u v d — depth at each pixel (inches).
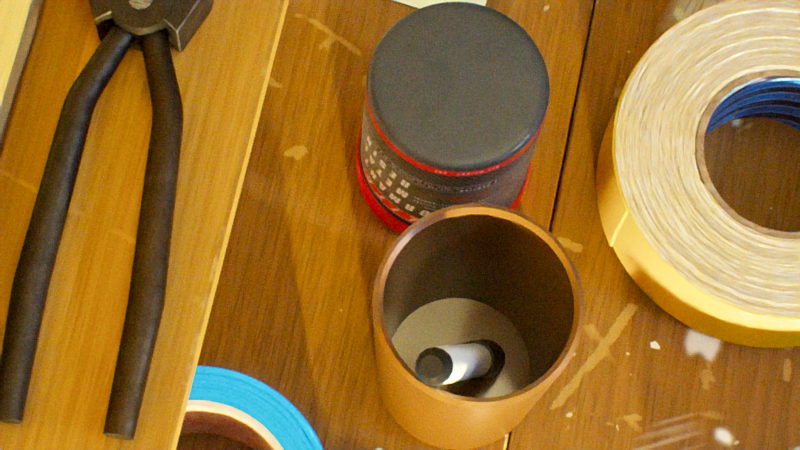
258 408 29.76
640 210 31.15
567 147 33.52
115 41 25.20
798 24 32.33
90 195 25.11
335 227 32.82
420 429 30.69
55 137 24.83
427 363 26.54
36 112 25.43
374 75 29.66
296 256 32.63
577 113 33.68
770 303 30.74
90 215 25.02
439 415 28.85
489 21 30.03
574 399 32.06
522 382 31.91
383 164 30.57
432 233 28.98
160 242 24.44
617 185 31.30
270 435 29.64
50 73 25.62
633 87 31.81
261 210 32.85
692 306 31.55
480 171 29.42
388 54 29.78
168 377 24.39
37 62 25.66
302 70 33.70
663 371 32.29
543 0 34.33
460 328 32.16
